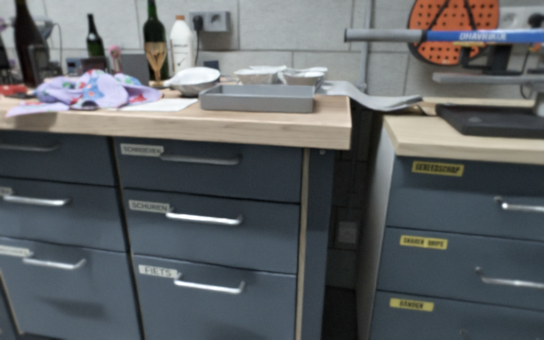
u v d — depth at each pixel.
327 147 0.647
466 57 0.806
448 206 0.768
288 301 0.853
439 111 0.934
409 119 0.911
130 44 1.373
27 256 0.948
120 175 0.819
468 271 0.813
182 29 1.194
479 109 0.888
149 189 0.829
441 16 1.074
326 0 1.188
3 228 0.955
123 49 1.386
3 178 0.893
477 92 1.198
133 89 0.841
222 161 0.712
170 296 0.923
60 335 1.069
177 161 0.777
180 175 0.788
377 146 1.064
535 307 0.812
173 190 0.805
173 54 1.232
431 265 0.825
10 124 0.766
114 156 0.832
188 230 0.837
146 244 0.877
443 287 0.839
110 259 0.918
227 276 0.862
